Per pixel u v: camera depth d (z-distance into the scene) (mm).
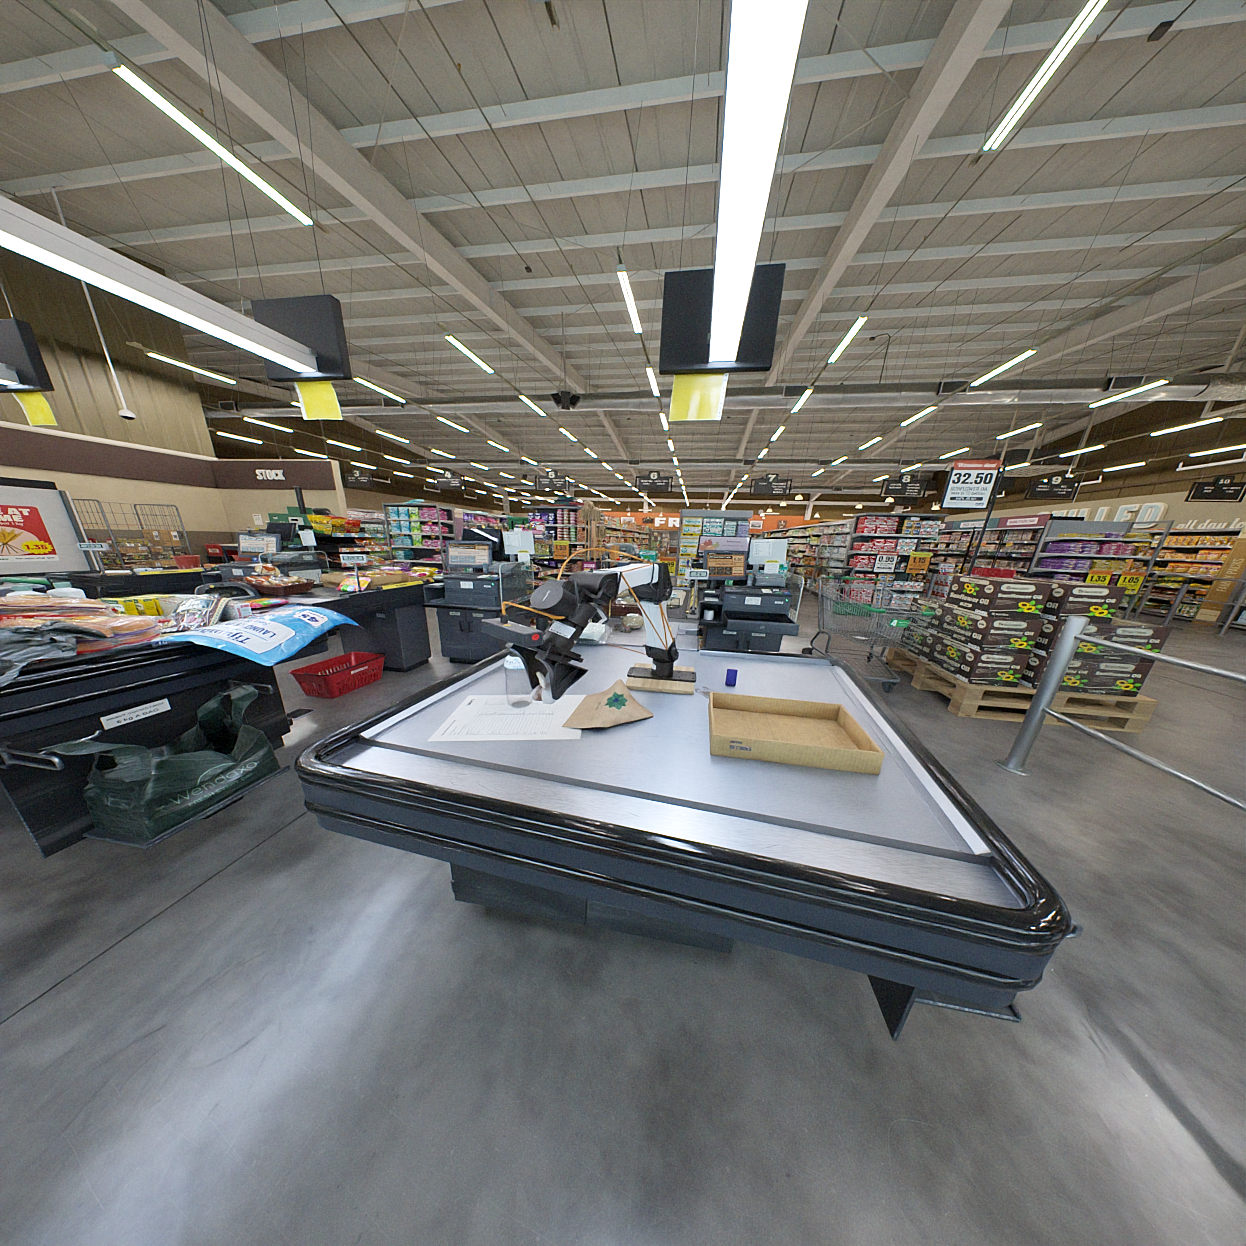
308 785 581
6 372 2073
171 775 995
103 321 6183
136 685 1032
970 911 380
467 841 536
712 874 440
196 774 1038
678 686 973
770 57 556
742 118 637
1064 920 375
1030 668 2209
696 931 856
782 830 524
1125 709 2145
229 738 1245
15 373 2101
